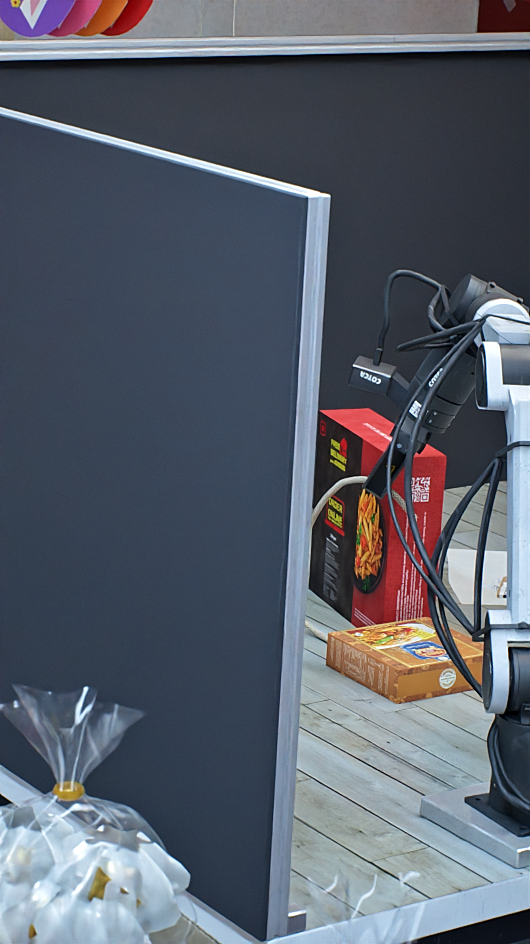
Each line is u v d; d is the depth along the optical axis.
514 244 3.371
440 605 2.323
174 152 3.033
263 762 2.018
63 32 3.347
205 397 2.030
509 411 2.305
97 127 2.965
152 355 2.088
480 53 3.260
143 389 2.106
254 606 2.005
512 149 3.329
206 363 2.023
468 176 3.298
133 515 2.140
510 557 2.277
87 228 2.151
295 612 1.991
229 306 1.988
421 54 3.206
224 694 2.054
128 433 2.133
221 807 2.076
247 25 4.058
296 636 1.994
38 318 2.236
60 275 2.197
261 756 2.020
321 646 2.762
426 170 3.256
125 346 2.122
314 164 3.154
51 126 2.196
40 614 2.291
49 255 2.208
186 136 3.037
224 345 2.000
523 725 2.249
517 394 2.304
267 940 2.054
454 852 2.244
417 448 2.571
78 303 2.177
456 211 3.301
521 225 3.370
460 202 3.301
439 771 2.427
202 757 2.092
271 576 1.981
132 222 2.091
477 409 3.405
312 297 1.926
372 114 3.186
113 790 2.218
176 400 2.066
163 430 2.087
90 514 2.199
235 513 2.013
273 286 1.936
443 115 3.250
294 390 1.932
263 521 1.981
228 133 3.070
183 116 3.028
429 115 3.237
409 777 2.408
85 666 2.234
